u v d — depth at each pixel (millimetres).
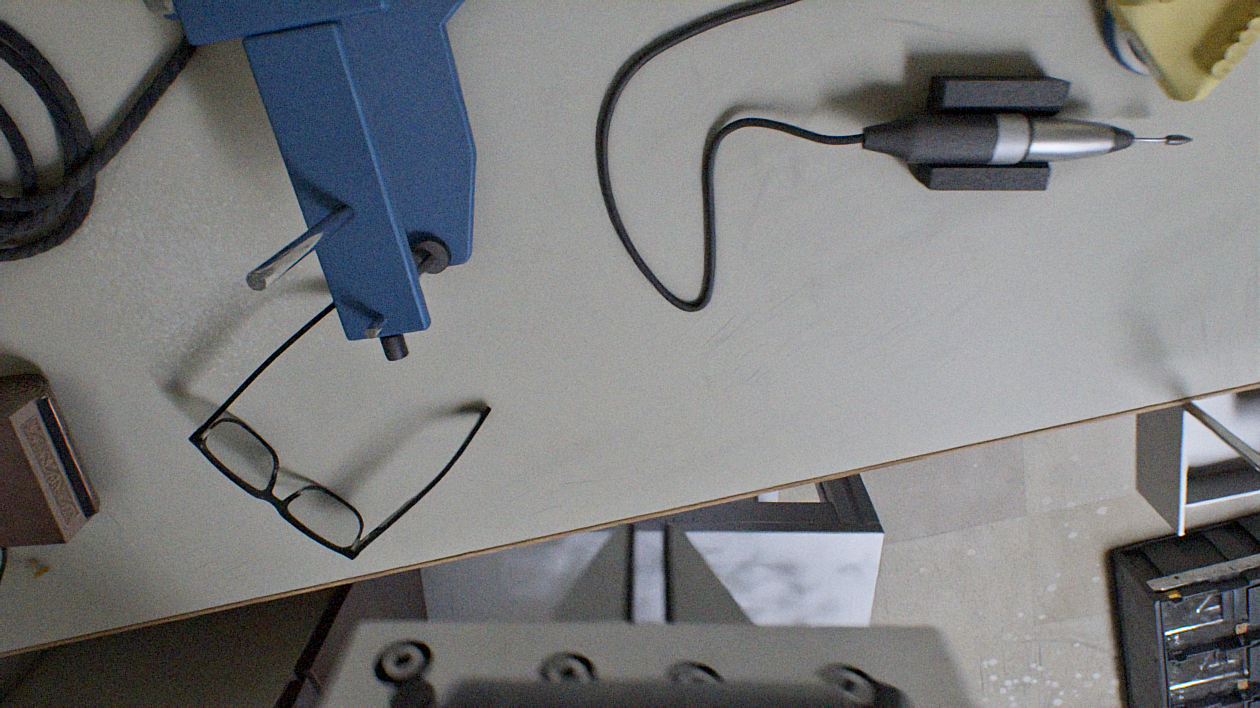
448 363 539
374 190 366
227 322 526
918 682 111
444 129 457
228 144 475
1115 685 1782
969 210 491
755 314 523
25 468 507
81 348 535
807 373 542
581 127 470
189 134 472
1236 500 1557
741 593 800
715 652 116
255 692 747
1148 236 499
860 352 535
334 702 107
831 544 772
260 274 285
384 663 113
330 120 353
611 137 472
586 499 589
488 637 118
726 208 491
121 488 586
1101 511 1569
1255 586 1464
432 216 480
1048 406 553
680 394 550
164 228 498
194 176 483
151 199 490
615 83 459
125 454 573
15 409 500
